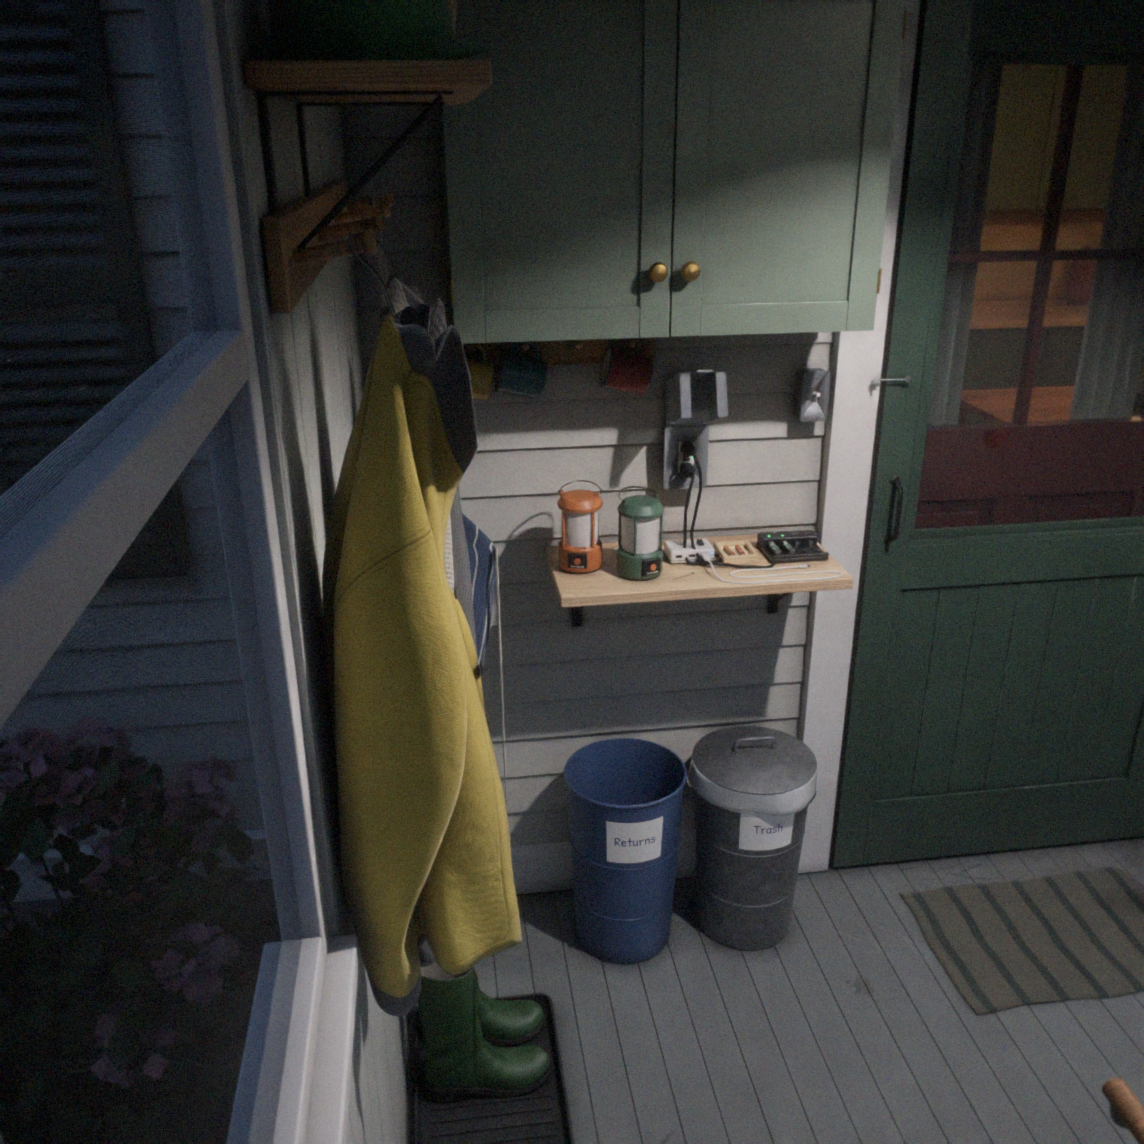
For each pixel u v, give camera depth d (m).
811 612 2.432
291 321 1.056
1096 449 2.544
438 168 1.965
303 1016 0.973
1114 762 2.715
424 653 1.022
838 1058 2.164
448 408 1.007
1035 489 2.563
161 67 0.693
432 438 1.016
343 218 1.404
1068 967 2.391
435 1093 2.054
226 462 0.832
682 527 2.314
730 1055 2.174
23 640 0.365
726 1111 2.048
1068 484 2.571
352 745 1.056
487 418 2.164
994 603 2.476
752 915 2.403
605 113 1.737
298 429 1.056
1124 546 2.456
